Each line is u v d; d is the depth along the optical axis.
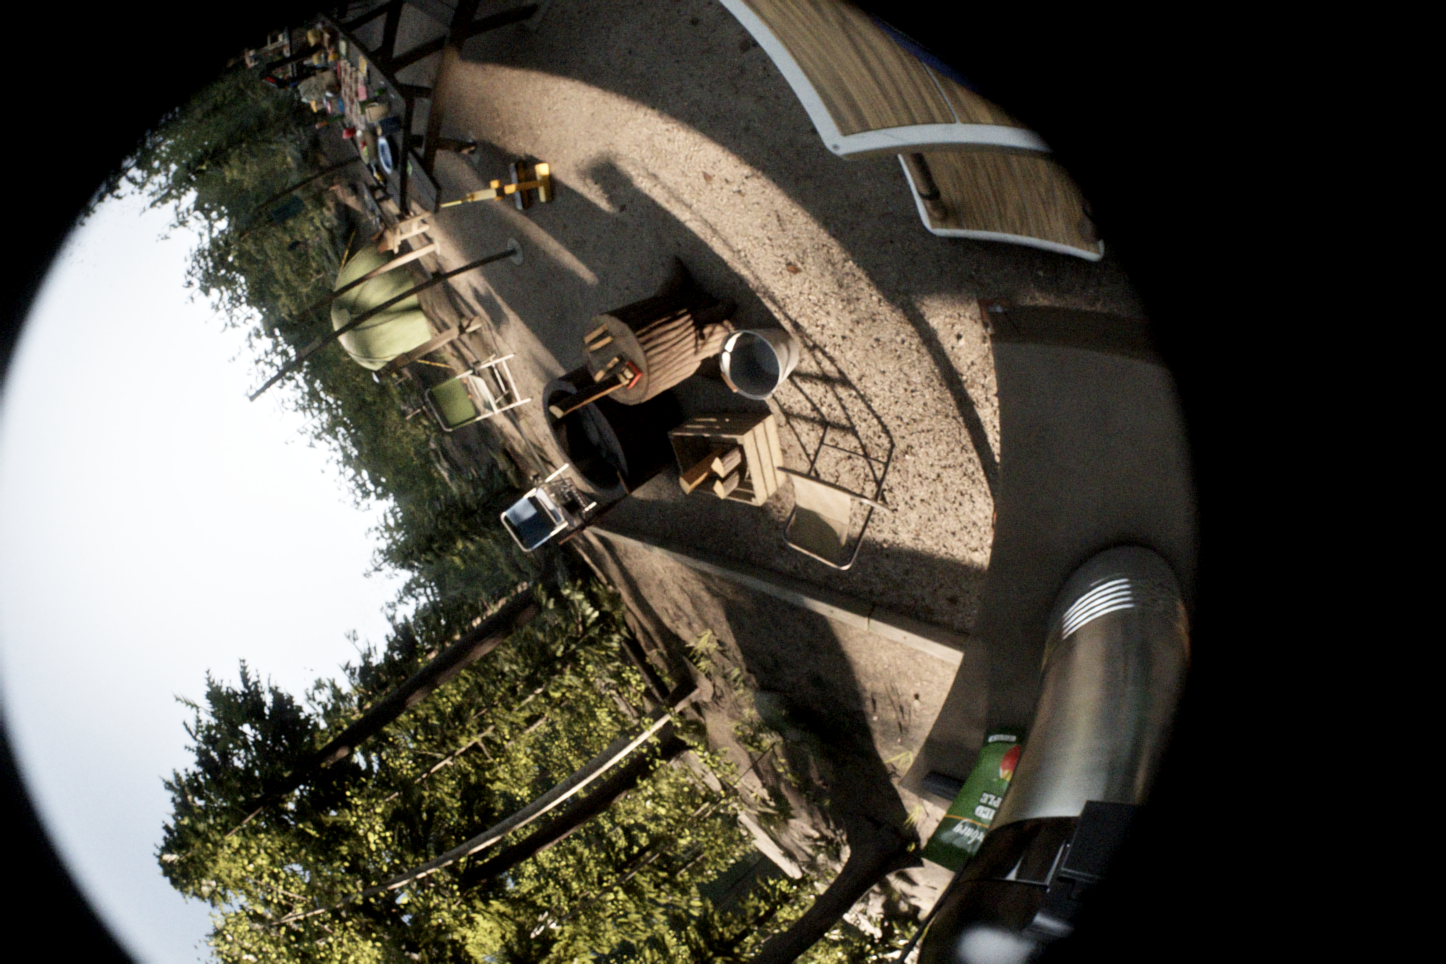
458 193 1.626
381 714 5.896
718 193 0.725
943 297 0.436
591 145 0.815
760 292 0.940
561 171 1.030
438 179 1.603
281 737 4.839
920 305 0.516
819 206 0.530
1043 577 0.122
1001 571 0.166
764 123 0.388
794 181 0.514
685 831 2.517
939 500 0.821
